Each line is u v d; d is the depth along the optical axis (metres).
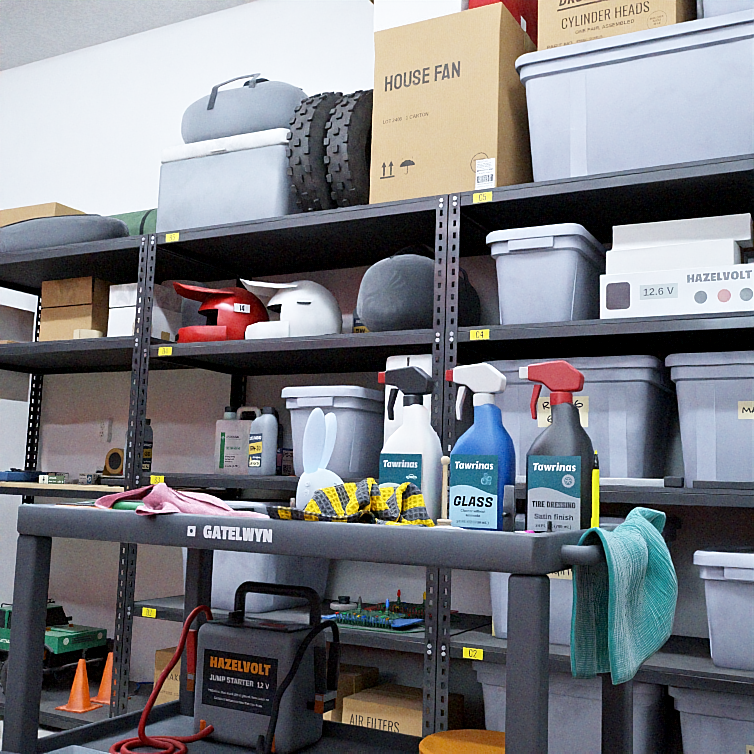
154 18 4.269
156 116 4.292
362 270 3.648
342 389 2.952
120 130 4.395
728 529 2.885
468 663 3.242
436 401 2.750
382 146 2.997
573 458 1.326
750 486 2.346
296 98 3.452
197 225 3.443
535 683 0.982
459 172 2.852
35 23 4.351
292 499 1.438
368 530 1.093
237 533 1.183
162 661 3.240
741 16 2.481
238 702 1.489
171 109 4.251
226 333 3.346
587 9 2.762
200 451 3.929
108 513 1.294
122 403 4.178
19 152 4.730
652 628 1.131
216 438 3.575
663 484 2.453
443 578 2.672
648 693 2.479
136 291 3.562
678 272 2.510
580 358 2.672
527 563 0.996
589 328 2.556
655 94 2.602
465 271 3.165
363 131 3.176
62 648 3.601
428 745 1.095
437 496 1.455
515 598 1.002
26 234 3.807
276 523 1.157
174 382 4.045
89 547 4.169
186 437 3.975
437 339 2.770
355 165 3.131
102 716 3.330
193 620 1.693
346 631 2.807
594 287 2.873
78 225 3.686
